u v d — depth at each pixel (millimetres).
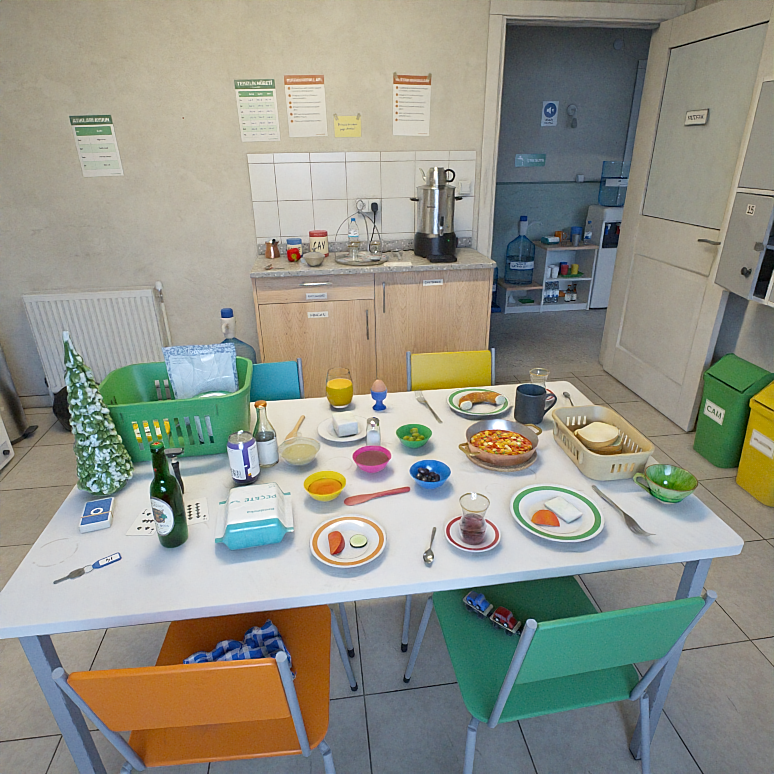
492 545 988
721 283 2340
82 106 2653
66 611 873
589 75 4591
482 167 3033
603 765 1329
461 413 1517
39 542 1031
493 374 1824
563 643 805
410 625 1737
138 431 1322
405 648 1637
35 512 2307
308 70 2724
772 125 2034
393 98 2832
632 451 1270
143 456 1291
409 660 1483
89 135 2709
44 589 918
